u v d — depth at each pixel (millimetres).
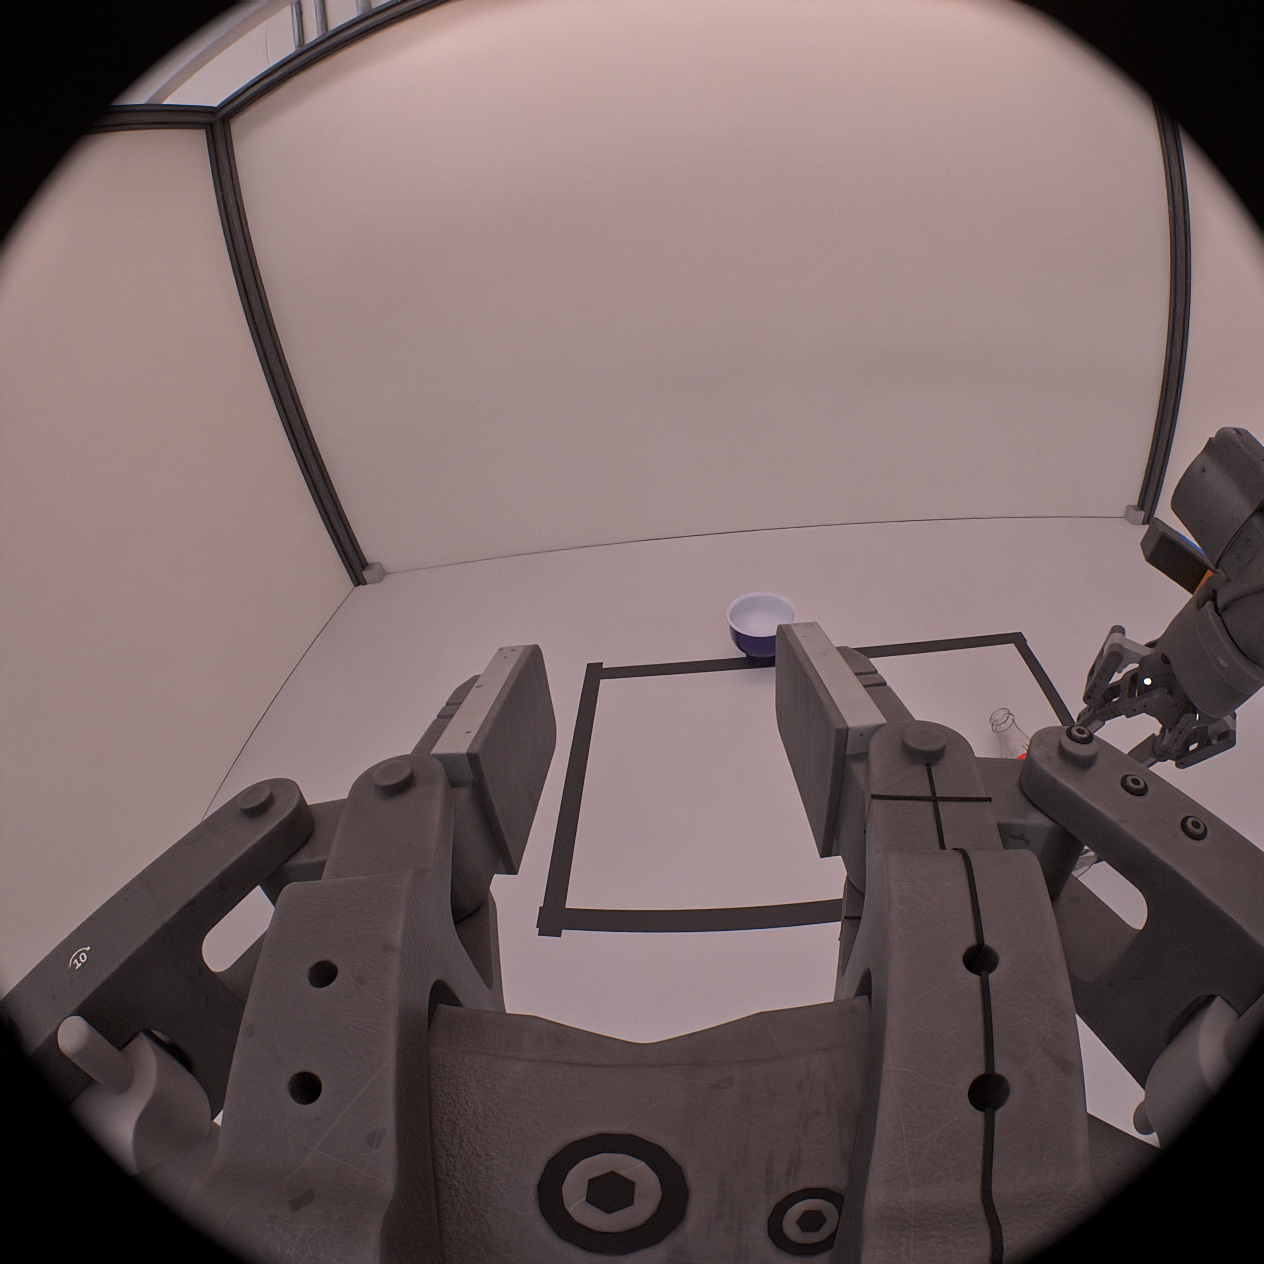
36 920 203
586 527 786
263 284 535
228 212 428
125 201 259
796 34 310
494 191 480
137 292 340
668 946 337
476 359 628
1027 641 495
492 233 517
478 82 375
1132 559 564
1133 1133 109
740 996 298
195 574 507
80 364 290
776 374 617
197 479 503
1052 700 426
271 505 648
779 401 640
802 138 411
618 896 375
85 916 268
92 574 351
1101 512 658
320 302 565
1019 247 439
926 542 676
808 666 74
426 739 73
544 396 660
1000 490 672
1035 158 344
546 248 531
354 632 735
